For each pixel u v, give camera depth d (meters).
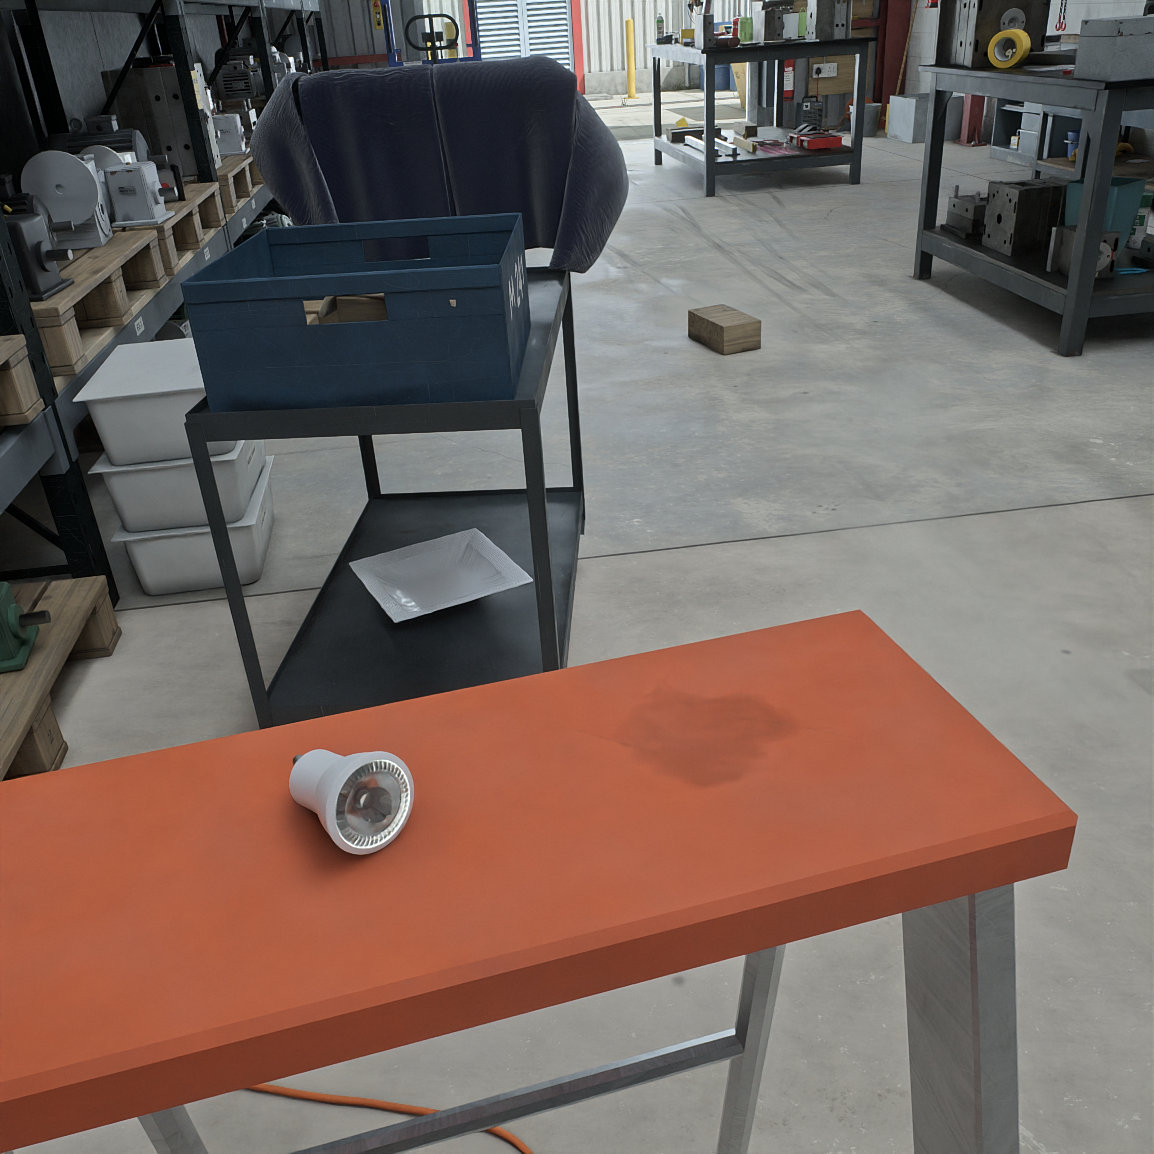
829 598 2.332
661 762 0.440
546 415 3.503
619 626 2.282
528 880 0.385
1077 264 3.571
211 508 1.547
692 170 8.363
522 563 2.135
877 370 3.702
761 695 0.478
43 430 2.191
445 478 3.077
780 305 4.559
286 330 1.433
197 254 3.692
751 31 7.265
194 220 3.586
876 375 3.655
